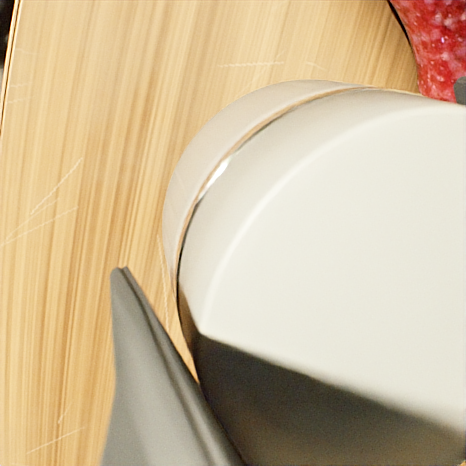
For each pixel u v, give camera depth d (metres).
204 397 0.063
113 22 0.130
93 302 0.162
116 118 0.141
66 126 0.137
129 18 0.131
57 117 0.135
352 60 0.161
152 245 0.162
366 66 0.164
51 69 0.129
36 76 0.129
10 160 0.135
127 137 0.145
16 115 0.131
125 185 0.151
